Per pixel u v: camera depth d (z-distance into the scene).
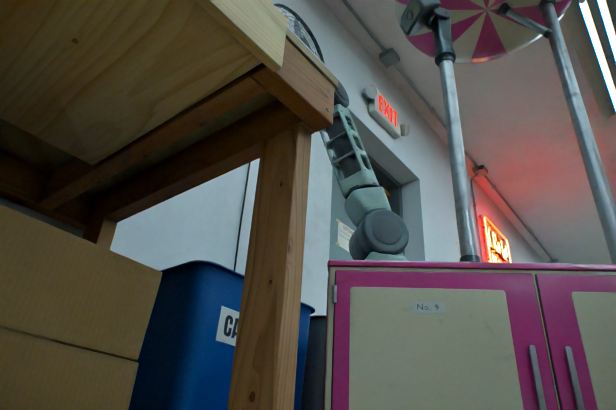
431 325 0.814
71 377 0.600
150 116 0.830
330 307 0.850
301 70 0.778
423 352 0.793
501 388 0.755
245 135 0.908
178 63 0.718
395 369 0.783
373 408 0.756
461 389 0.759
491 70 3.239
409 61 3.209
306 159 0.802
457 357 0.784
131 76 0.747
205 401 0.944
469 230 0.919
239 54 0.696
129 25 0.661
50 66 0.737
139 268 0.707
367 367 0.788
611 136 3.763
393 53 3.101
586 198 4.567
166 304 1.051
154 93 0.778
